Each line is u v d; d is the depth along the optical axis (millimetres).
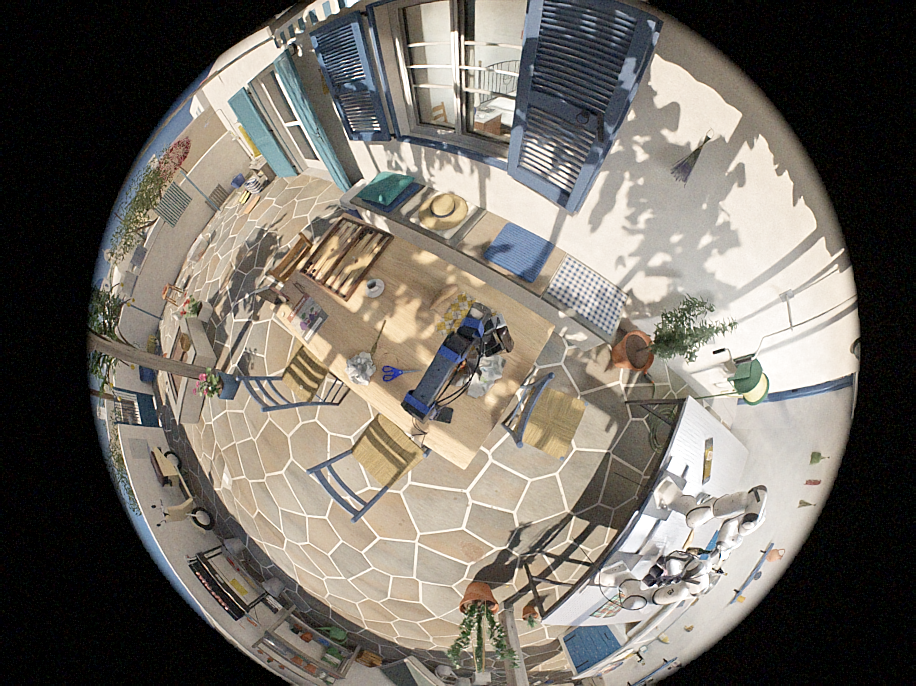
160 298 1906
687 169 507
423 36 466
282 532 1465
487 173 1335
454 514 1622
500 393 1107
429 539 1560
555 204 1282
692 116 298
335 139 1528
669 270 1101
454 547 1544
